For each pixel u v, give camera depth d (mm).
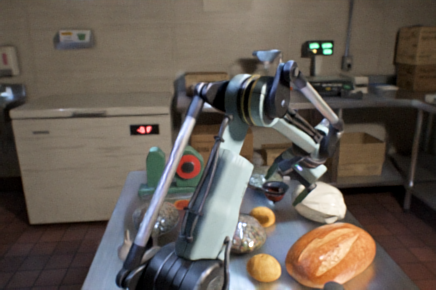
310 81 2898
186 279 394
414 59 2962
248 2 3056
